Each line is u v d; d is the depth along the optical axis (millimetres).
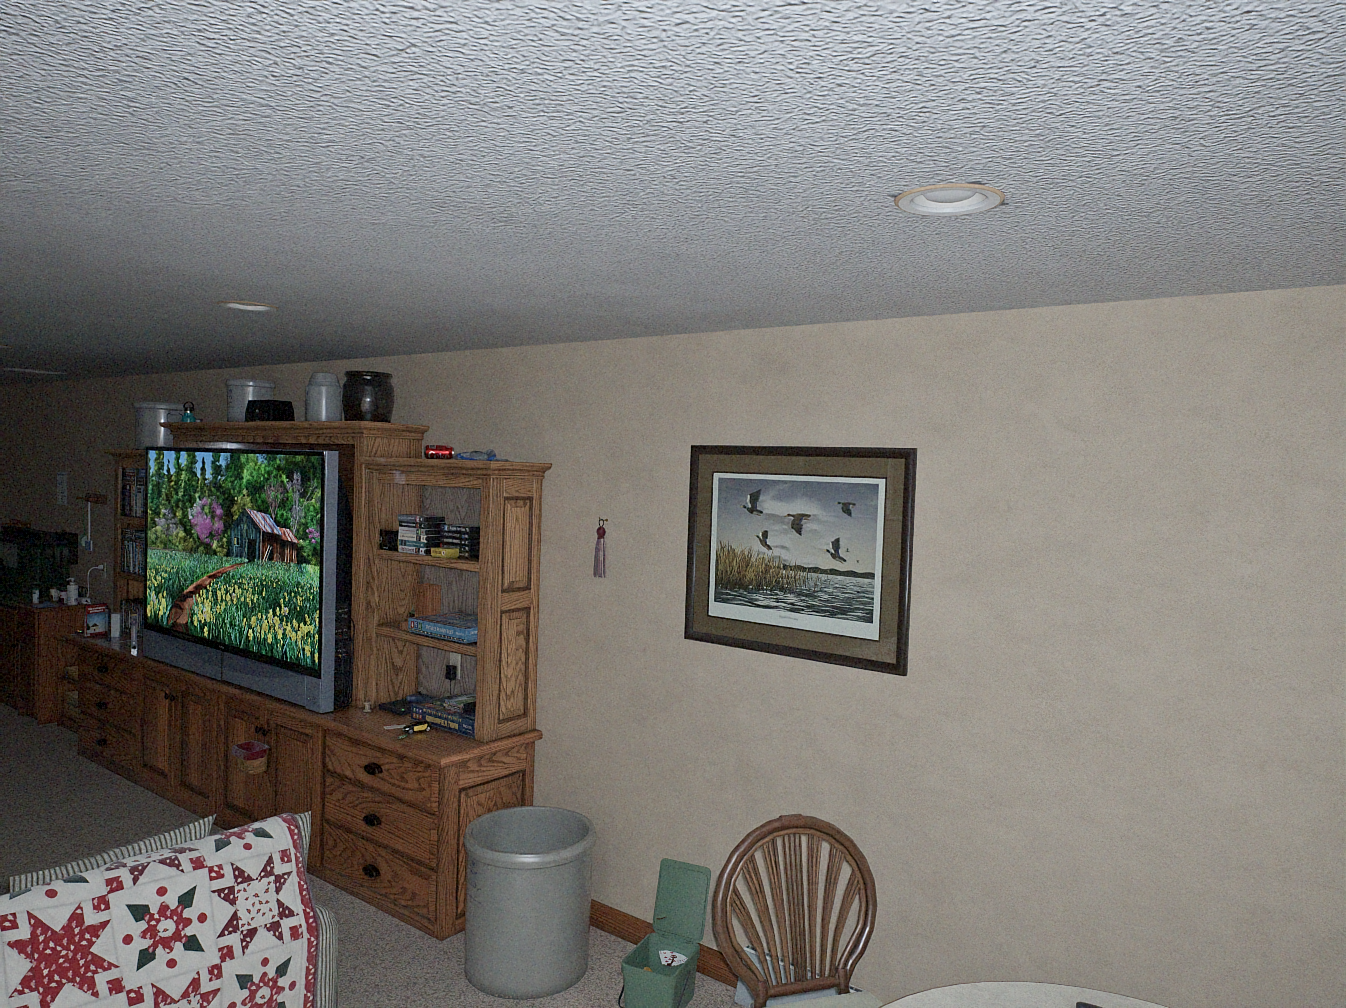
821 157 1474
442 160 1553
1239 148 1373
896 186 1608
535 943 3201
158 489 4927
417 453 4333
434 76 1215
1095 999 1970
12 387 7500
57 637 6122
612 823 3680
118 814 4718
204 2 1037
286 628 4191
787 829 2492
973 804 2806
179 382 5798
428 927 3620
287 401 4657
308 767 4086
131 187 1775
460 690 4195
